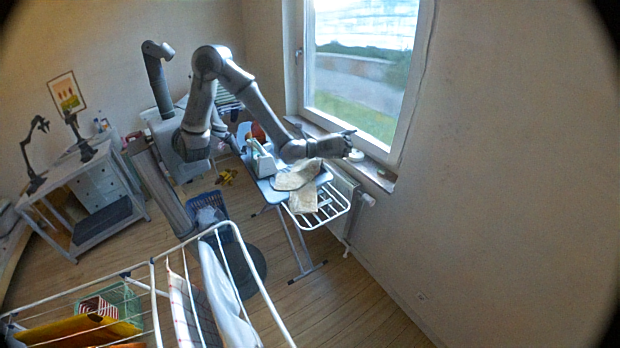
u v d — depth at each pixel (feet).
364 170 3.532
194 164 2.214
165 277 4.228
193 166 2.214
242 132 4.621
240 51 7.013
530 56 0.858
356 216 4.368
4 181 2.670
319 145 1.893
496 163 1.519
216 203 6.202
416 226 2.862
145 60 1.487
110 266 4.131
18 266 2.730
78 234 3.985
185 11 4.917
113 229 4.758
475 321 2.027
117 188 5.654
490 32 1.076
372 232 4.008
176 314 1.337
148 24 4.453
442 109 1.910
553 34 0.588
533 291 1.211
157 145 1.782
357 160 3.705
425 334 3.139
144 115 5.570
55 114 3.718
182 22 5.110
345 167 4.122
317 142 1.913
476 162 1.735
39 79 2.720
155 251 4.833
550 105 0.857
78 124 4.551
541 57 0.773
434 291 2.781
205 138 1.738
